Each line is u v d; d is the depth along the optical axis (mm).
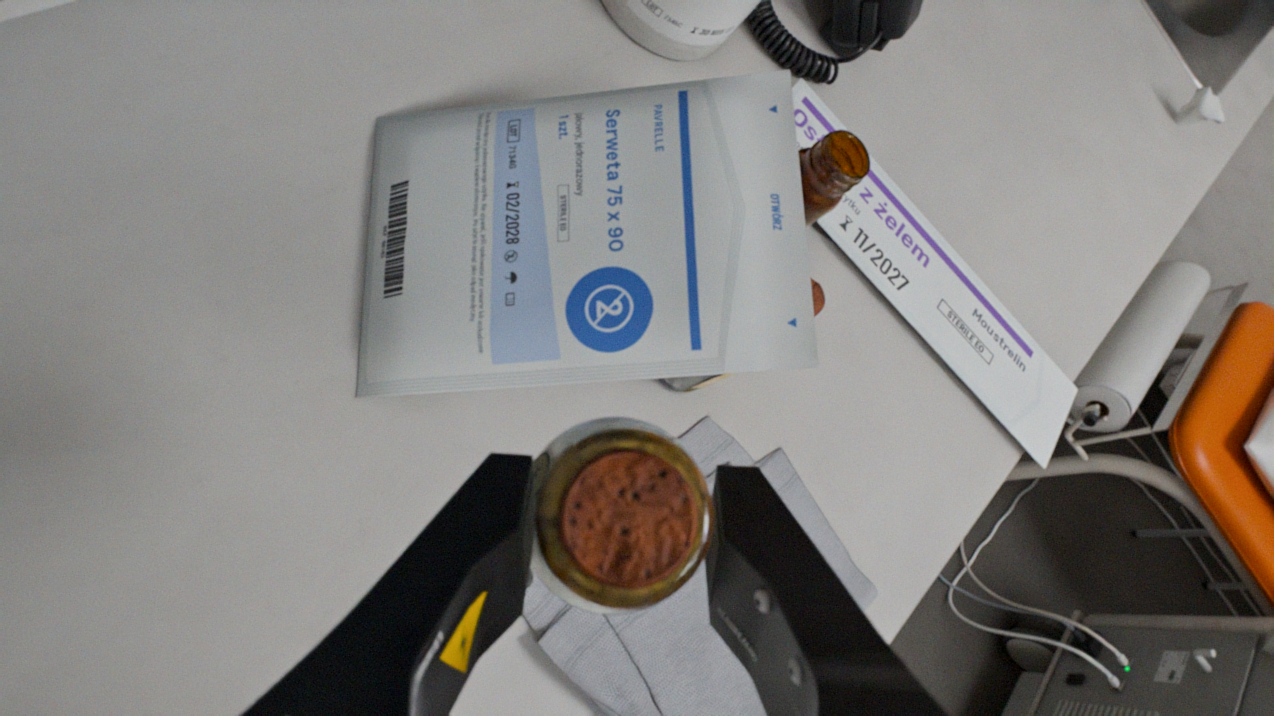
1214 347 1546
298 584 374
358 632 121
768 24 619
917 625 1656
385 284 414
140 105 399
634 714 423
